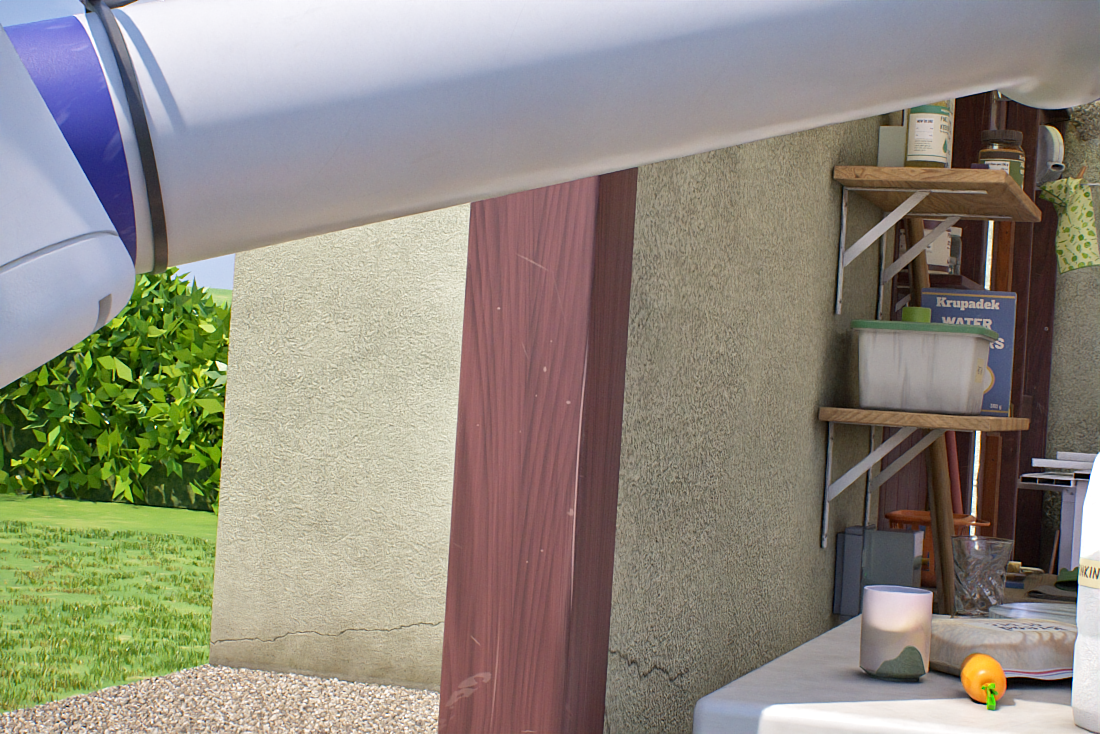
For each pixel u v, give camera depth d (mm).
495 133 659
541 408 1722
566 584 1711
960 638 2078
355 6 645
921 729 1766
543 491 1720
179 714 6350
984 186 2766
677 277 2052
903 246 3639
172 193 619
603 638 1799
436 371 7158
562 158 680
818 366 2799
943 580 3369
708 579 2251
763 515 2507
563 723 1710
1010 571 4031
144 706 6436
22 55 609
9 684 6659
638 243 1914
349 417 7262
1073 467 6045
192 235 634
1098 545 1769
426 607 7142
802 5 694
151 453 14908
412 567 7166
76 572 10227
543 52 659
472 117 653
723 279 2245
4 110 478
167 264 641
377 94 638
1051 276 6429
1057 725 1799
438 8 651
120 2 658
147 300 15603
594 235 1713
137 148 610
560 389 1717
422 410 7171
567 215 1720
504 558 1730
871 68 715
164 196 618
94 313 485
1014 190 2831
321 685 7096
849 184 2848
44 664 7155
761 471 2488
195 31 626
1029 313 6448
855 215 3010
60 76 606
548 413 1720
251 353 7398
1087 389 6420
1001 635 2063
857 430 3111
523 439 1727
